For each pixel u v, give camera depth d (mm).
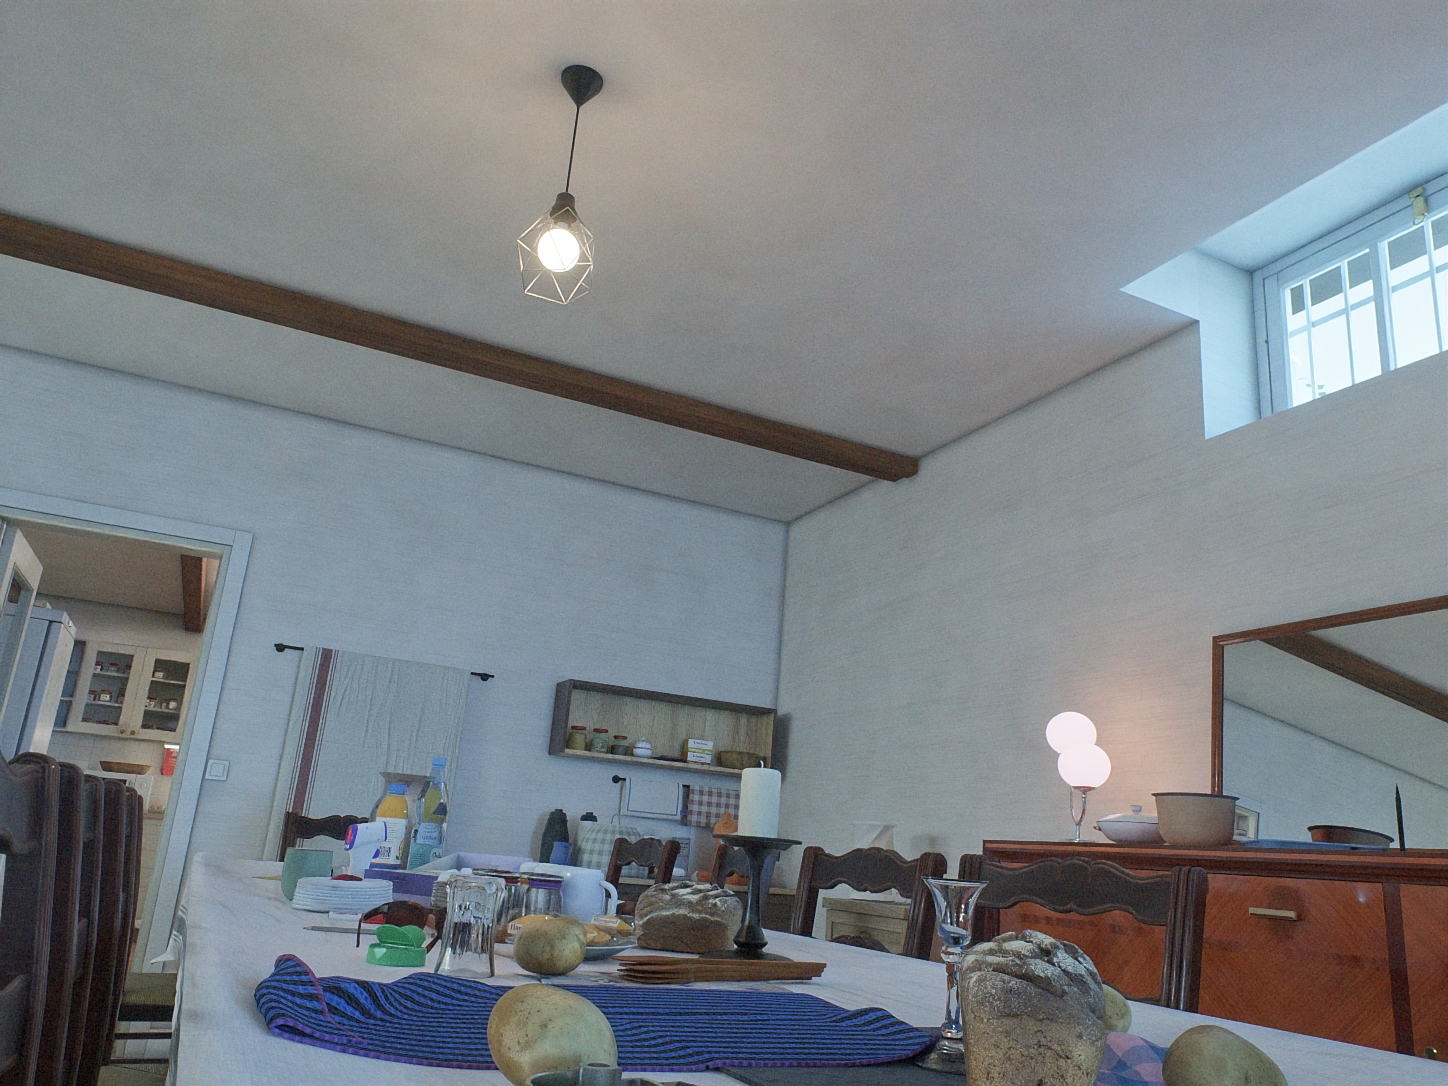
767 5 2366
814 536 5636
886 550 4972
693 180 2998
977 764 4097
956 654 4345
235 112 2868
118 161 3127
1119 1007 1013
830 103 2653
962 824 4110
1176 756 3262
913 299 3524
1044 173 2848
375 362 4327
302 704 4584
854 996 1285
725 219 3168
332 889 1887
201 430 4719
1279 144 2668
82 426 4518
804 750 5308
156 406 4660
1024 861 3125
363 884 1916
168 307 4002
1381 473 2835
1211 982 2488
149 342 4312
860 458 4734
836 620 5265
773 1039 880
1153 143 2701
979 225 3097
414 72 2663
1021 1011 640
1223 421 3450
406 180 3105
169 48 2649
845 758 4953
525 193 3121
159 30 2591
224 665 4545
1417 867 2104
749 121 2741
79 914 1482
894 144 2783
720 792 5341
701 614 5587
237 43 2613
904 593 4769
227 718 4518
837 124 2725
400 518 5015
